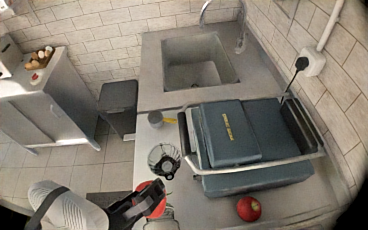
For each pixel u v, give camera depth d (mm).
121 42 1351
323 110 597
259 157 468
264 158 546
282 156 542
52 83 1148
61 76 1258
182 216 553
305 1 606
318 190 543
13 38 1226
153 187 238
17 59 1202
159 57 1098
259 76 910
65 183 1527
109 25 1243
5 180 1565
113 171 1569
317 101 624
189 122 779
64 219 137
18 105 1192
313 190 546
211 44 1278
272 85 863
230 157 472
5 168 1653
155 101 876
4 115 1229
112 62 1480
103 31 1272
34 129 1387
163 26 1283
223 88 884
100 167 1603
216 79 1257
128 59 1471
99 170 1585
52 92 1135
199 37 1233
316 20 571
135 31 1294
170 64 1386
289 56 766
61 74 1260
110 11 1171
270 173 514
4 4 826
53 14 1140
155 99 884
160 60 1078
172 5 1177
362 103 429
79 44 1331
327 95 570
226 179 520
